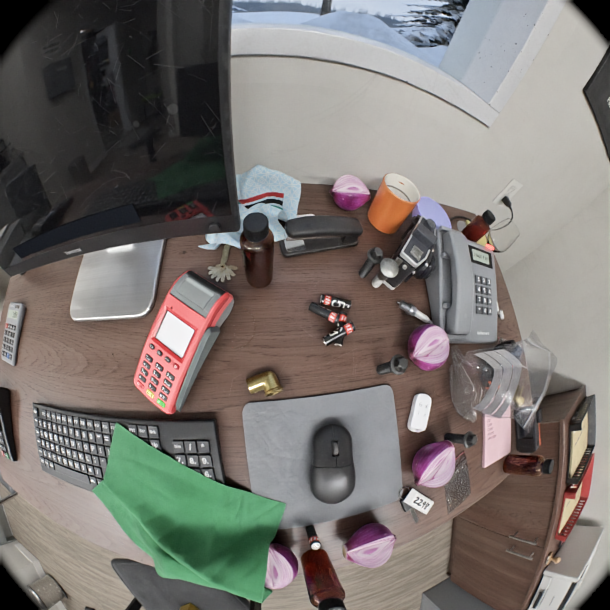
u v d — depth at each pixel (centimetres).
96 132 9.5
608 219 28.6
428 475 25.1
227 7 5.4
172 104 10.8
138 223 20.2
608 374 32.0
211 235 35.0
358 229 37.0
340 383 32.1
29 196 9.2
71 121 7.1
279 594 58.1
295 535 23.0
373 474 27.5
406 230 41.8
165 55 7.1
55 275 28.1
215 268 34.5
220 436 26.8
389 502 26.1
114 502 17.9
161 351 25.3
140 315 29.2
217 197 20.4
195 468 23.1
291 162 41.1
